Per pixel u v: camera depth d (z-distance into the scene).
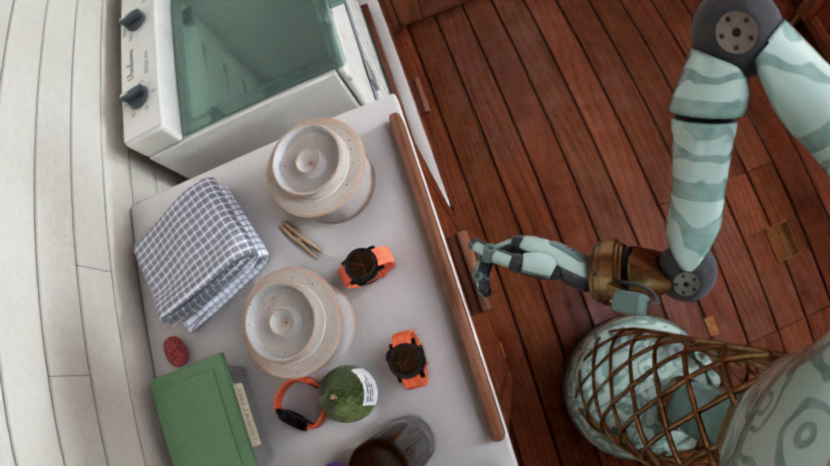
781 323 1.234
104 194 0.703
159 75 0.739
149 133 0.712
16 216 0.515
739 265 1.302
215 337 0.664
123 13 0.795
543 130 1.527
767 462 0.278
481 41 1.645
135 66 0.751
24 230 0.522
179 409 0.573
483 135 1.574
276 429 0.615
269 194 0.694
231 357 0.652
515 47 1.615
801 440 0.255
